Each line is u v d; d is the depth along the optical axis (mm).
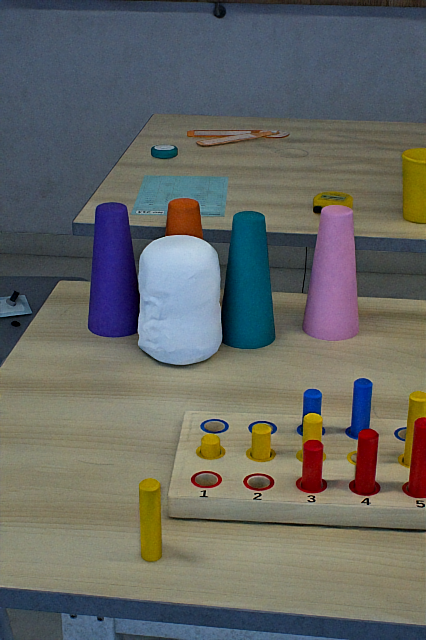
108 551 992
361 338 1409
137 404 1246
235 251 1344
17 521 1035
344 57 3296
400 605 924
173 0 3217
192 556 986
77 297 1529
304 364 1340
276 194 1772
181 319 1297
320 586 947
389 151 2010
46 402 1249
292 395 1267
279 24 3280
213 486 1042
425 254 3518
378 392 1274
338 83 3332
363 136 2108
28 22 3380
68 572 964
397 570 968
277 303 1512
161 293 1285
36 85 3463
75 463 1130
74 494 1077
